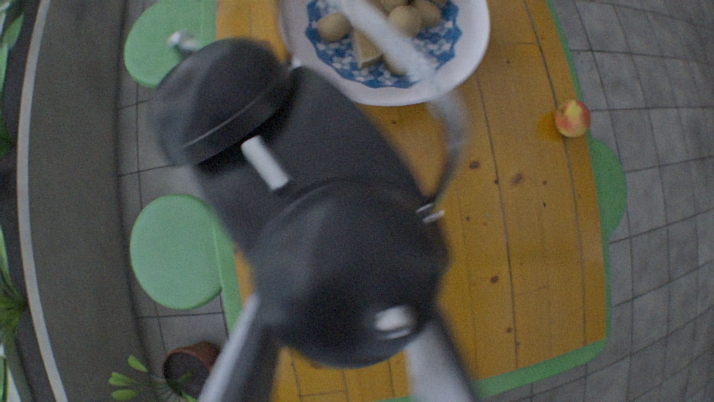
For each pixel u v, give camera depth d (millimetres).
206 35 500
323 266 69
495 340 474
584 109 438
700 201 1269
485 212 486
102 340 947
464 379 68
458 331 474
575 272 482
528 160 492
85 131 1026
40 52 761
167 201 781
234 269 478
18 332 754
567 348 474
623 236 1248
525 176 490
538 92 500
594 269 483
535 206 488
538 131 496
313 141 96
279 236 74
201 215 781
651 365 1209
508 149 493
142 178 1229
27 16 826
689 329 1223
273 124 99
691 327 1224
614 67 1300
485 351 472
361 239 71
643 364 1210
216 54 87
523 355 473
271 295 72
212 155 90
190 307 766
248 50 91
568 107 448
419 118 493
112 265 1106
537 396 1198
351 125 97
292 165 93
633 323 1223
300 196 81
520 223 486
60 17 837
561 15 1309
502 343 474
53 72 838
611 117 1282
